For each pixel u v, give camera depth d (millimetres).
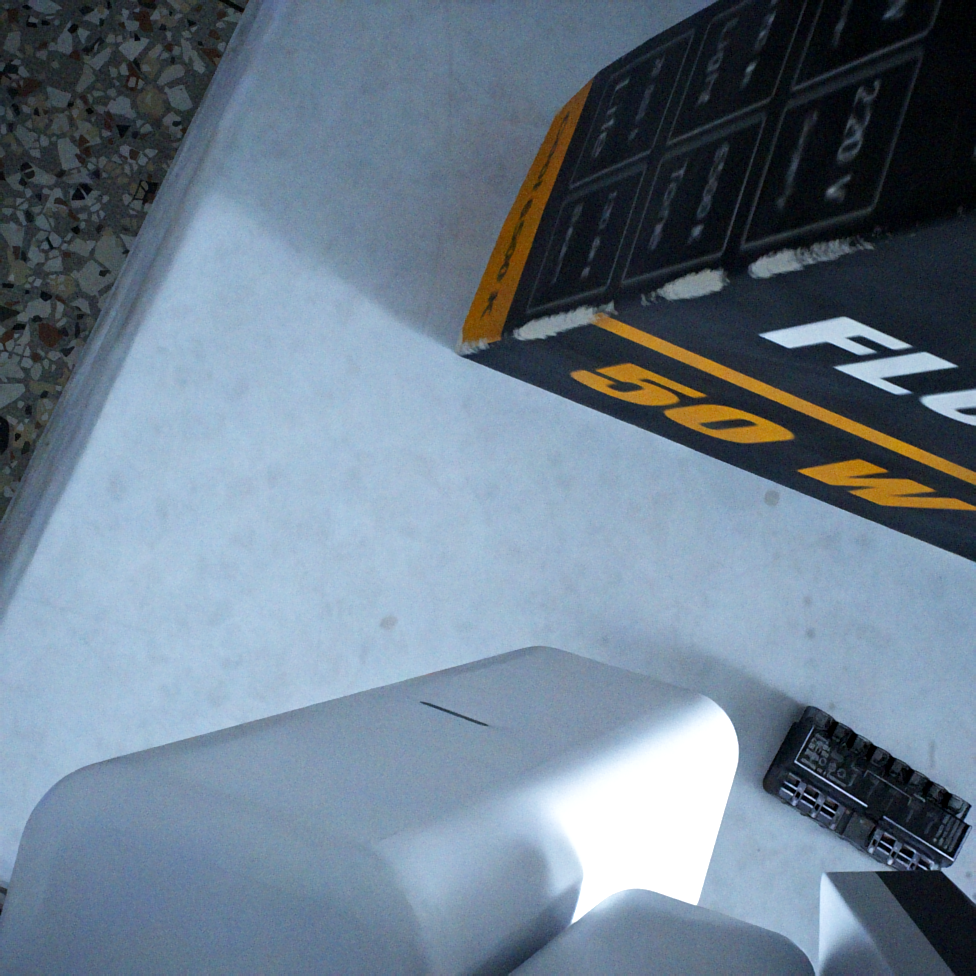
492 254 389
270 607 378
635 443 398
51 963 120
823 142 266
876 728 410
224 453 377
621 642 396
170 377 375
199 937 118
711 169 299
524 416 392
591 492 395
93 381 376
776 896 403
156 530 373
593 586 395
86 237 1130
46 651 368
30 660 367
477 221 391
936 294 256
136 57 1139
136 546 372
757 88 293
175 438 375
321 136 383
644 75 342
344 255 384
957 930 128
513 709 171
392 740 147
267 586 378
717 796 200
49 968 120
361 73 385
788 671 405
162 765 123
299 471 380
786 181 273
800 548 406
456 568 388
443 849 124
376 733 148
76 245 1128
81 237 1129
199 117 907
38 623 367
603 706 185
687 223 300
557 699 182
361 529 383
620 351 341
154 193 1140
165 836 119
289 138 382
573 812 148
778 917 403
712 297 292
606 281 323
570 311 334
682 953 132
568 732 168
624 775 164
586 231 340
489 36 392
